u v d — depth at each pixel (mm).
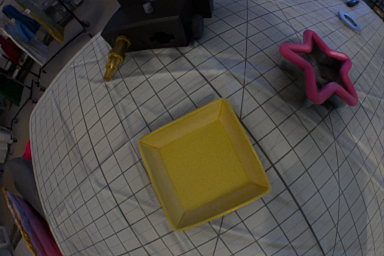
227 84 148
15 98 1266
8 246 1590
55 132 184
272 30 153
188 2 135
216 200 125
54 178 170
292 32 148
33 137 201
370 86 116
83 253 142
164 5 129
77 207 154
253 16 161
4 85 960
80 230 148
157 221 136
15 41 708
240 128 119
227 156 131
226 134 135
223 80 150
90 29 1734
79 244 145
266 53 148
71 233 150
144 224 137
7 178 1732
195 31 142
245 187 123
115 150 156
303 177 121
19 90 1384
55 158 175
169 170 137
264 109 138
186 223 116
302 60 110
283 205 120
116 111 165
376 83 114
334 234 101
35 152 192
